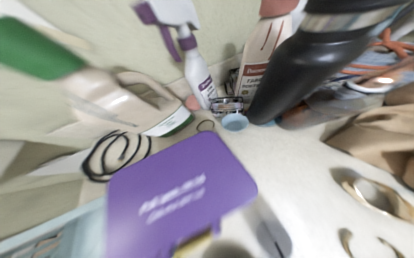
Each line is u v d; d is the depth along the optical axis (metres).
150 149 0.273
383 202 0.141
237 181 0.095
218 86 0.363
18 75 0.155
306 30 0.065
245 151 0.219
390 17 0.258
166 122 0.213
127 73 0.132
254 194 0.087
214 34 0.215
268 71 0.102
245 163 0.206
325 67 0.071
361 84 0.097
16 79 0.158
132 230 0.091
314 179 0.170
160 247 0.081
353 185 0.142
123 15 0.145
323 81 0.087
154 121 0.187
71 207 0.582
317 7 0.054
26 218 0.461
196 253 0.151
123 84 0.134
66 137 0.306
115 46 0.170
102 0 0.128
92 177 0.262
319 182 0.166
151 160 0.126
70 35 0.140
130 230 0.091
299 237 0.139
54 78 0.087
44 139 0.280
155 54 0.204
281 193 0.169
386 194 0.141
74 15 0.129
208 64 0.277
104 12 0.136
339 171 0.169
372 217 0.136
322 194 0.158
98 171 0.269
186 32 0.128
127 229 0.092
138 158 0.265
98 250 0.175
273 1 0.096
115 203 0.107
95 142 0.335
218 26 0.205
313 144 0.199
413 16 0.272
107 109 0.123
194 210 0.090
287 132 0.223
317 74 0.078
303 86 0.092
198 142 0.127
